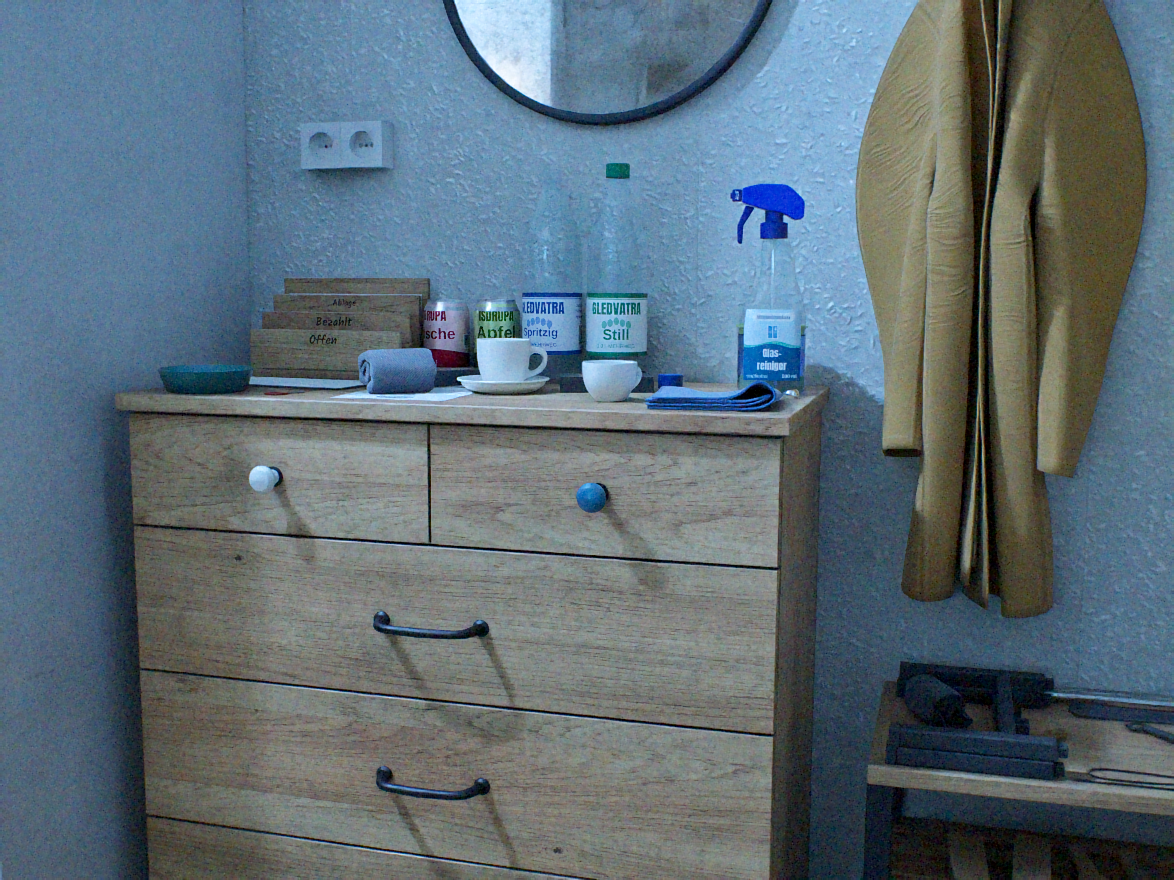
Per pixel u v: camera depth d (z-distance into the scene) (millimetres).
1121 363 1644
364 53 1892
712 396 1422
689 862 1461
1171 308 1619
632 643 1450
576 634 1468
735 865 1446
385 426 1506
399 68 1879
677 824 1460
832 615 1791
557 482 1453
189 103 1815
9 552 1502
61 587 1593
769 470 1382
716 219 1772
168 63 1763
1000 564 1620
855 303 1731
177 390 1591
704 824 1451
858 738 1801
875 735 1560
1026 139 1521
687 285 1794
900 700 1690
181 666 1628
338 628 1556
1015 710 1598
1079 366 1545
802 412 1458
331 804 1588
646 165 1791
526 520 1469
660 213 1793
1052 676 1715
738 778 1433
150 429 1599
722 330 1788
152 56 1728
